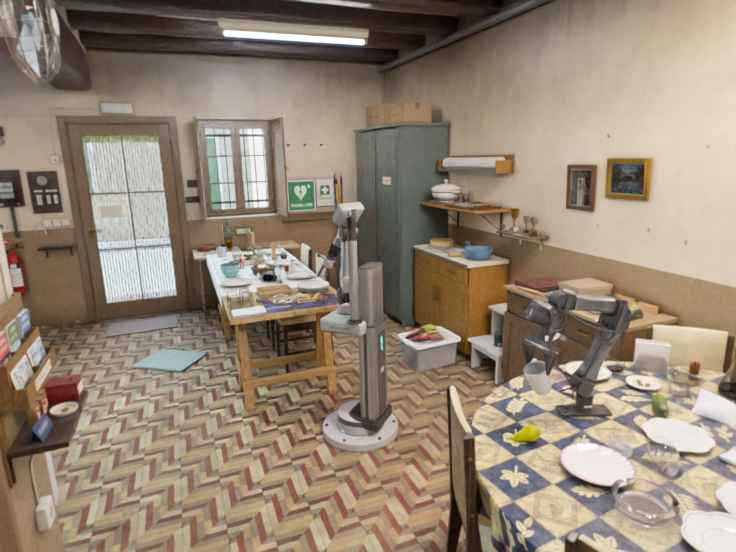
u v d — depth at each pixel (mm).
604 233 3126
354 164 6087
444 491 2546
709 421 1758
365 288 2785
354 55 5406
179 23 4177
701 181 2516
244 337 3398
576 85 3211
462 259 4101
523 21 3610
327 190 5894
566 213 3414
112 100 4999
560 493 1405
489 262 3977
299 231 6007
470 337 4079
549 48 3398
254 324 5188
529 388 2036
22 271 4964
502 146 3993
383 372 2989
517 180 3864
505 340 3535
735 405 1763
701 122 2484
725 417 1739
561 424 1761
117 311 5434
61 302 5211
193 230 5550
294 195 5689
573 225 3365
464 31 4166
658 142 2714
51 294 5161
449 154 4767
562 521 1298
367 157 5318
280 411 3390
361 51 5419
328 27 4061
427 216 4825
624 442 1581
